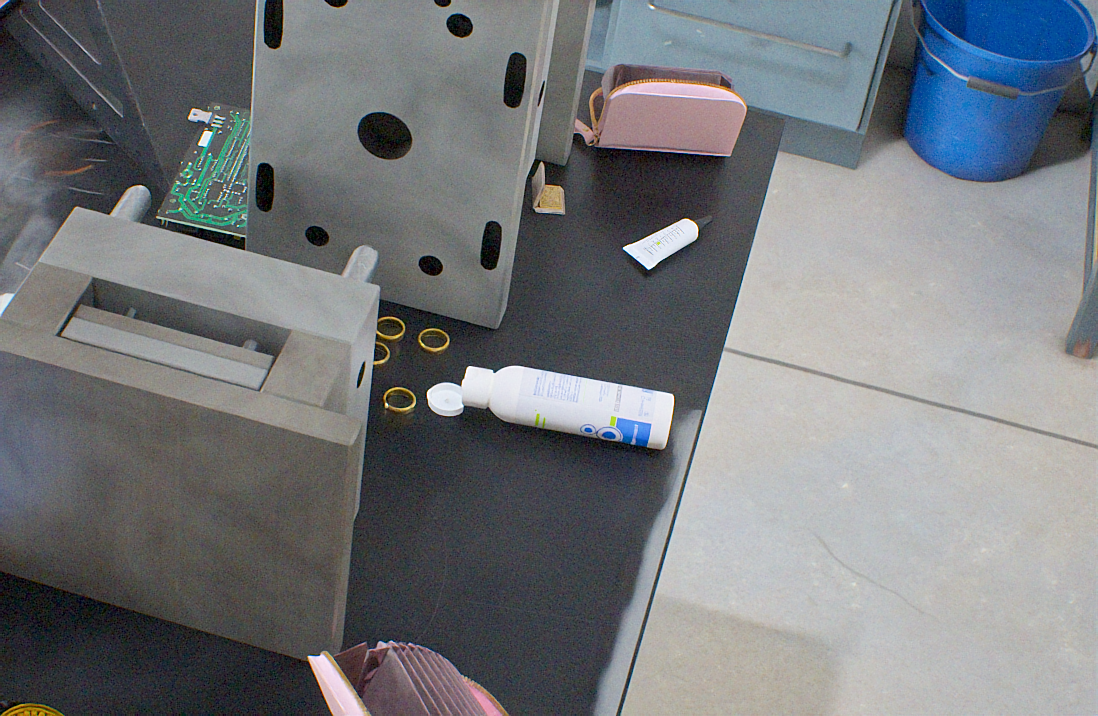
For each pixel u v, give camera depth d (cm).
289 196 147.0
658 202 164.2
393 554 133.0
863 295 302.7
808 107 318.1
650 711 240.3
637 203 163.8
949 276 308.7
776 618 253.6
